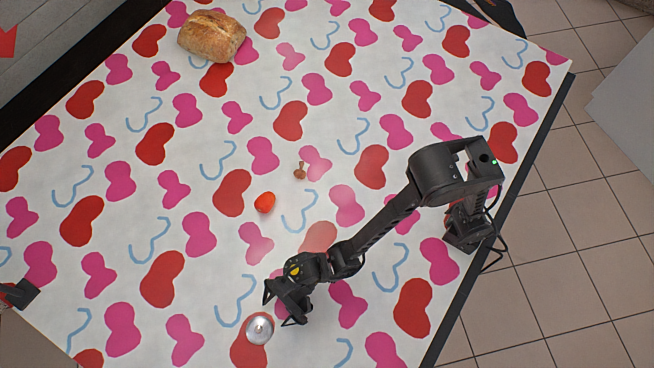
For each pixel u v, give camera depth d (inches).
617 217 78.05
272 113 53.04
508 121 53.22
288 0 61.37
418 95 54.65
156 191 48.25
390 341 41.91
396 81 55.54
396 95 54.58
